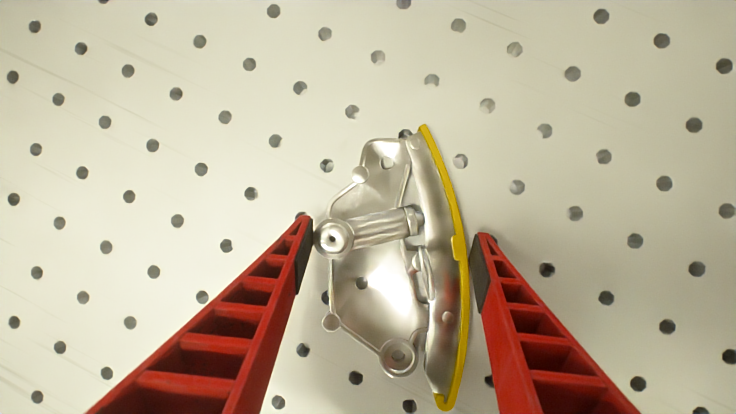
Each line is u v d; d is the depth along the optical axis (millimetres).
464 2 170
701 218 160
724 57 160
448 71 170
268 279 124
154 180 182
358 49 174
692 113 161
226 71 179
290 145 176
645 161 162
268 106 177
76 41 186
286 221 176
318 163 175
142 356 182
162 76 182
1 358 189
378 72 173
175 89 184
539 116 166
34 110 188
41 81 188
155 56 183
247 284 123
